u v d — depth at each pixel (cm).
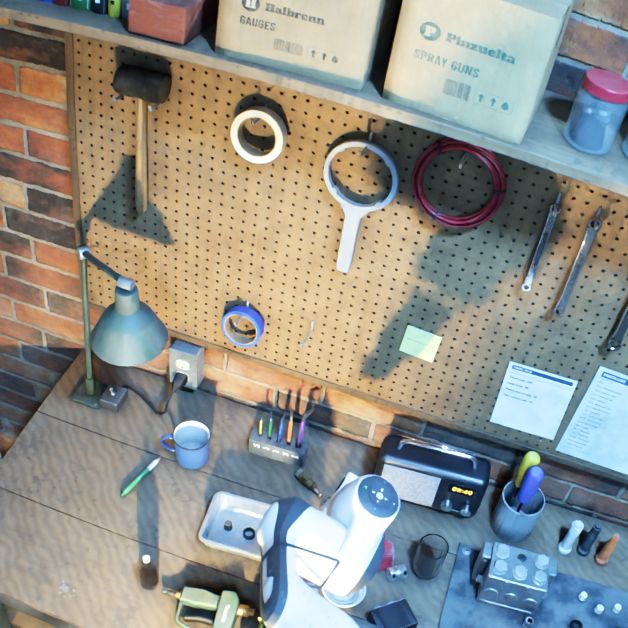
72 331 195.3
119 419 187.7
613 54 127.8
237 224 161.0
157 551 167.9
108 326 143.5
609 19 123.8
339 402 195.5
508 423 186.3
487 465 189.7
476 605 180.9
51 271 182.2
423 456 186.1
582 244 148.6
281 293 171.7
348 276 165.6
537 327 166.5
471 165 143.8
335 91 115.0
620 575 197.4
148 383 197.4
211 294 175.2
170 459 184.6
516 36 106.4
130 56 137.8
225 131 146.4
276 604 99.4
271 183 153.0
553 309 162.6
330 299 170.6
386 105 115.7
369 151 145.0
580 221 147.9
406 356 178.0
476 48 108.8
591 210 145.9
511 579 174.4
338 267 160.2
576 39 127.1
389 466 184.1
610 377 171.7
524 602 178.3
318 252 162.7
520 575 174.1
